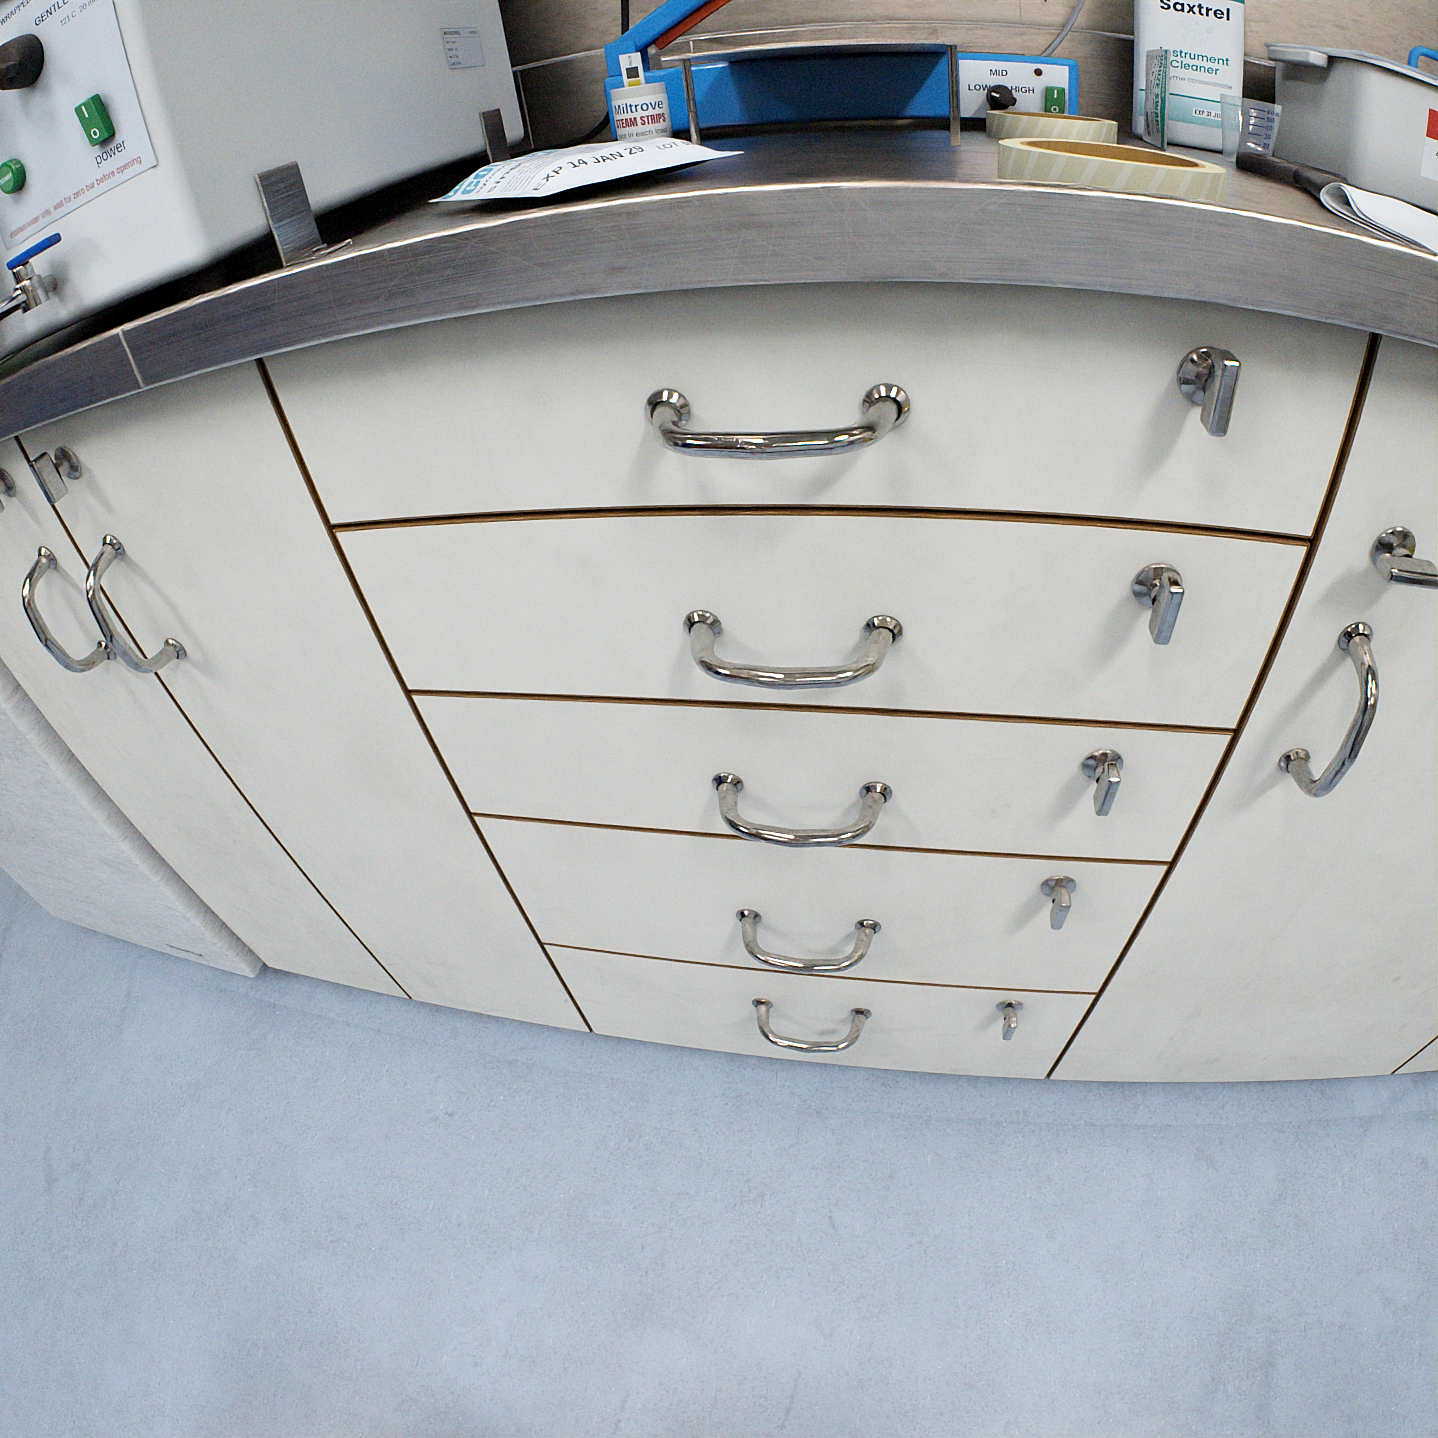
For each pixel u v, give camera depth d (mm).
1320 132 420
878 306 289
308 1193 858
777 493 362
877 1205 802
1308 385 263
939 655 413
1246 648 366
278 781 634
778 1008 760
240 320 302
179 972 1110
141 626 518
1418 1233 623
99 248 305
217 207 311
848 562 382
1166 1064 733
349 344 336
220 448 390
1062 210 224
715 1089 924
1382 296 206
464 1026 1015
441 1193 855
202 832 745
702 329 310
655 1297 756
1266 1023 643
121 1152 892
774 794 521
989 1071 799
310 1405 666
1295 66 417
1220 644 368
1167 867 503
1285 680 373
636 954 729
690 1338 721
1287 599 339
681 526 385
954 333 291
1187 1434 555
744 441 299
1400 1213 648
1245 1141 768
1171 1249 704
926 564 374
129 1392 647
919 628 403
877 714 453
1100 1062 747
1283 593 337
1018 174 263
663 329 312
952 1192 799
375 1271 787
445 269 278
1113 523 338
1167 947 574
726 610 418
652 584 414
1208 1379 591
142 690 579
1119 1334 653
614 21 611
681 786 533
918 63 494
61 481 404
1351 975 564
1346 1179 700
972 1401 635
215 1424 635
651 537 393
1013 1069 787
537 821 597
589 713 497
